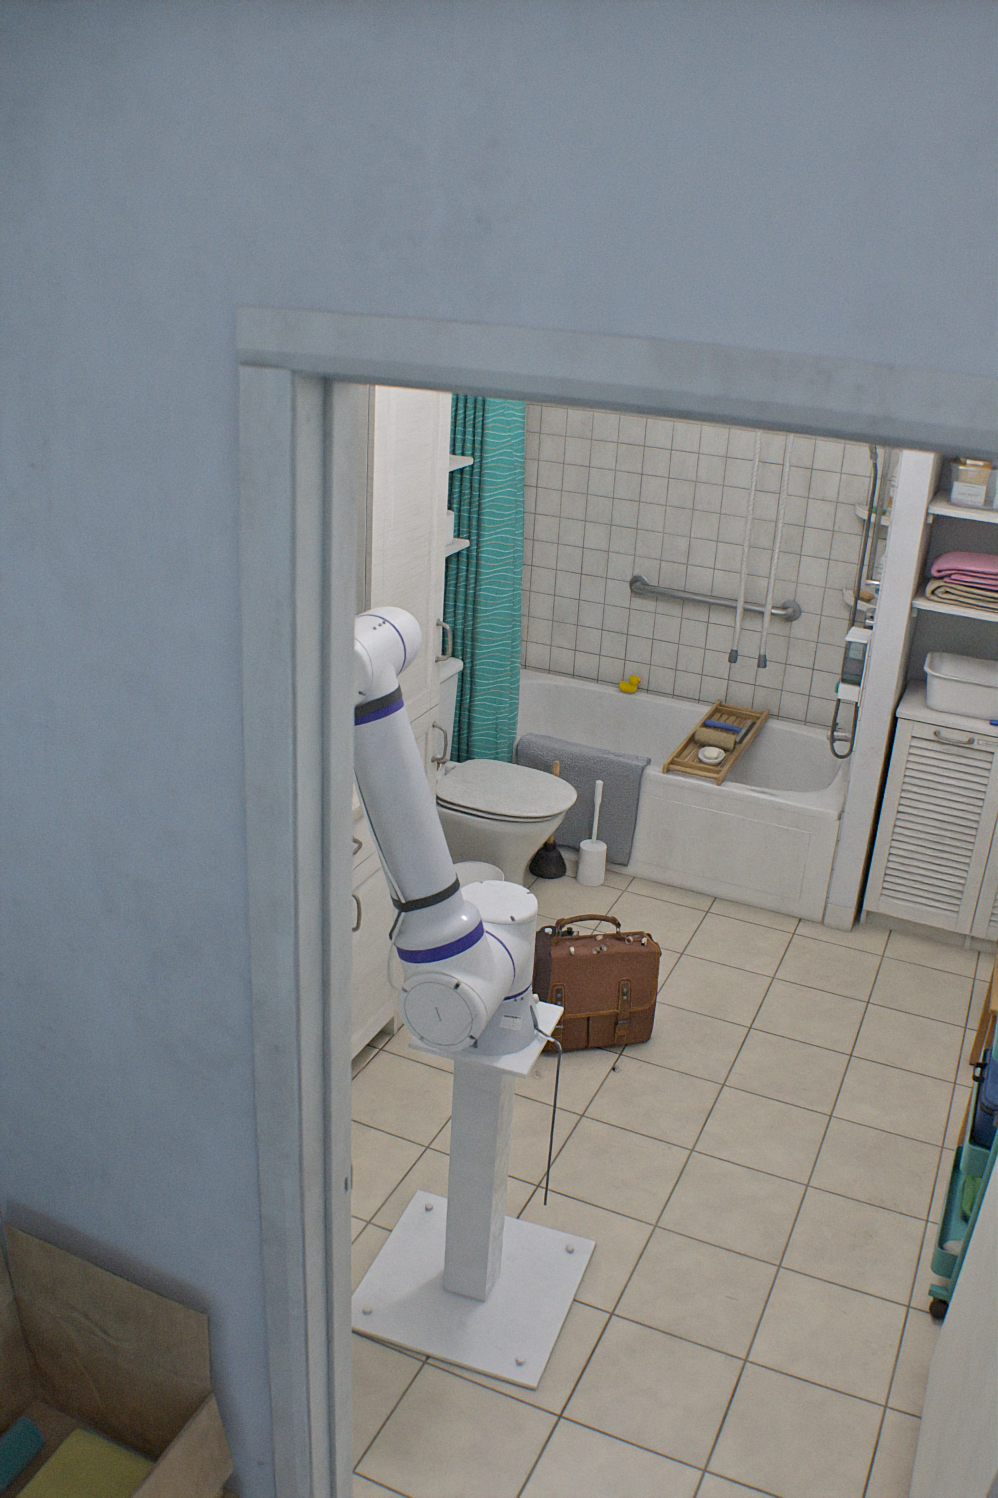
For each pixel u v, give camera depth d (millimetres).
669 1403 2452
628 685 5079
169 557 1337
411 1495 2231
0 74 1229
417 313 1126
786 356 989
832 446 4483
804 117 933
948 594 3843
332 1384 1781
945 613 4166
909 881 4158
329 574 1318
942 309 938
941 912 4140
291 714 1331
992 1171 2329
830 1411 2436
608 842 4517
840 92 915
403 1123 3242
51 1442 1896
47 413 1345
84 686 1452
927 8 868
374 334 1136
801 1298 2726
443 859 2130
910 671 4282
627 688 5070
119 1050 1644
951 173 902
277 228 1156
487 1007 2151
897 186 922
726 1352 2580
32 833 1576
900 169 917
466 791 4093
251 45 1104
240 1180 1628
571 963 3458
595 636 5134
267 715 1333
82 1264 1774
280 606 1284
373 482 3068
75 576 1403
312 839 1418
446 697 4272
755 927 4251
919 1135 3263
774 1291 2745
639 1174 3099
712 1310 2690
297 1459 1784
